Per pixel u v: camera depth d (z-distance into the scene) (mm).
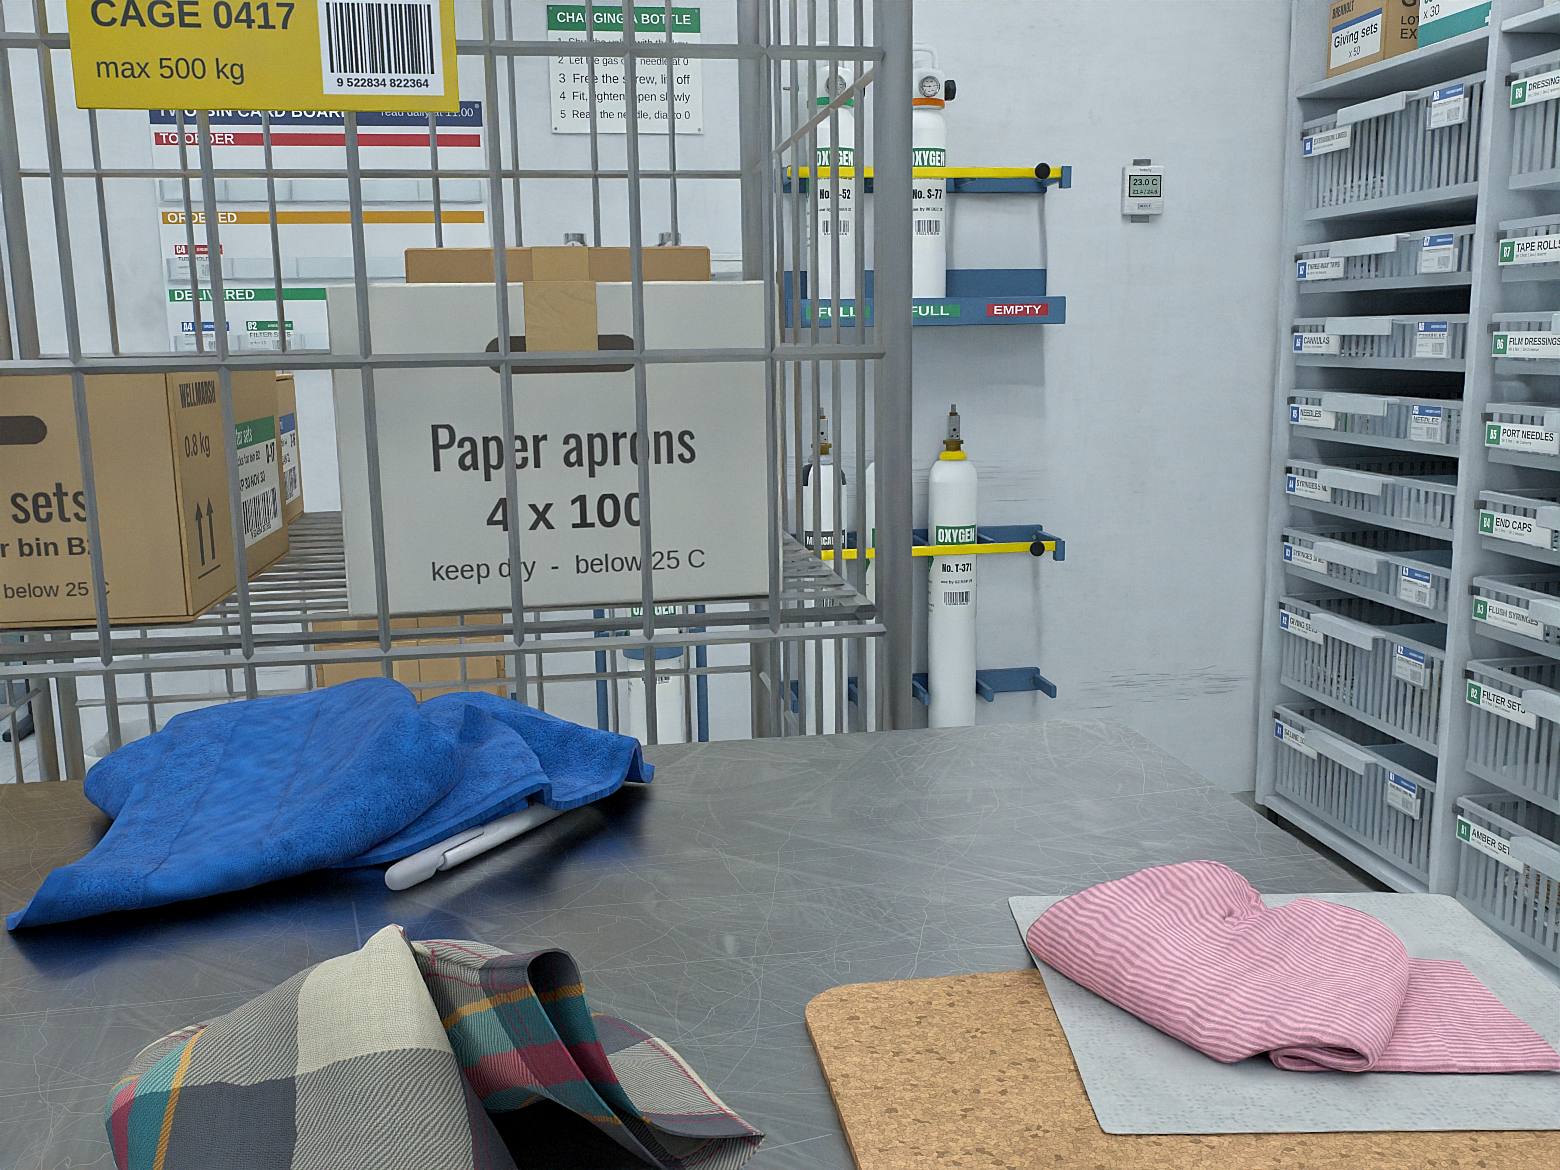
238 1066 357
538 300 941
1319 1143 369
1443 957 481
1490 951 487
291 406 1481
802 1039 435
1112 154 2981
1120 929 441
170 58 832
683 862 583
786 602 1465
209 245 867
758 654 1656
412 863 558
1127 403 3082
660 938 510
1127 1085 397
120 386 916
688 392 973
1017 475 3071
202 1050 361
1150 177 2977
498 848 602
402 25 849
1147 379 3080
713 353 926
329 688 700
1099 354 3053
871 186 2881
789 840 606
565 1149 378
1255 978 421
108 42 826
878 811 641
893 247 927
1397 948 448
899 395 944
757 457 992
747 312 972
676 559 992
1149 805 644
